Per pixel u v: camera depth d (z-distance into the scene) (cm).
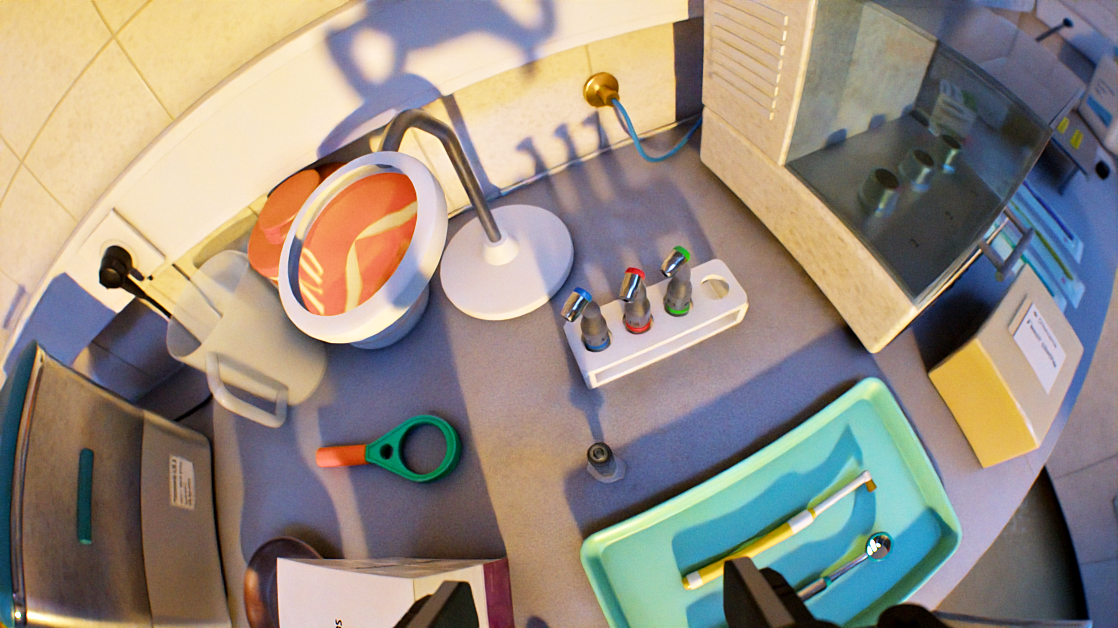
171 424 30.9
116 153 21.9
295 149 29.0
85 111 17.0
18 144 12.4
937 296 22.4
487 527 28.6
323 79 25.7
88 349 33.0
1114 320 31.0
